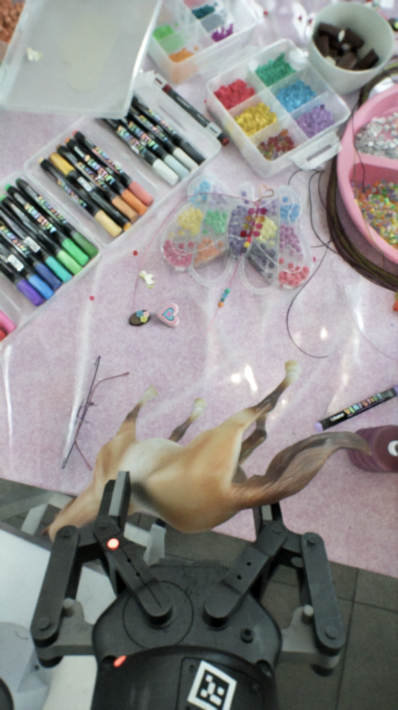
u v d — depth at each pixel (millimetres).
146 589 207
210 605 201
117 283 567
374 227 590
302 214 601
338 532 522
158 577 221
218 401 544
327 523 523
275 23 661
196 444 277
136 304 563
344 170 584
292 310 573
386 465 471
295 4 670
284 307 573
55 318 553
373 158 590
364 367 563
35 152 597
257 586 233
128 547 228
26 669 522
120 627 200
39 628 197
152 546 902
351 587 1221
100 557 249
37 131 603
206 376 549
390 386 560
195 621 203
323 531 521
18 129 602
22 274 550
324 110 621
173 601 211
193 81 633
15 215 565
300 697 1161
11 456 518
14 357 541
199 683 158
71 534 239
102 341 551
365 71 587
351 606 1212
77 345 548
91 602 581
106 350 549
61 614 205
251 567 220
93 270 568
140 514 1230
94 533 242
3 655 512
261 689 168
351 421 549
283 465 261
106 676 173
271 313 571
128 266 572
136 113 601
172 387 544
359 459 511
